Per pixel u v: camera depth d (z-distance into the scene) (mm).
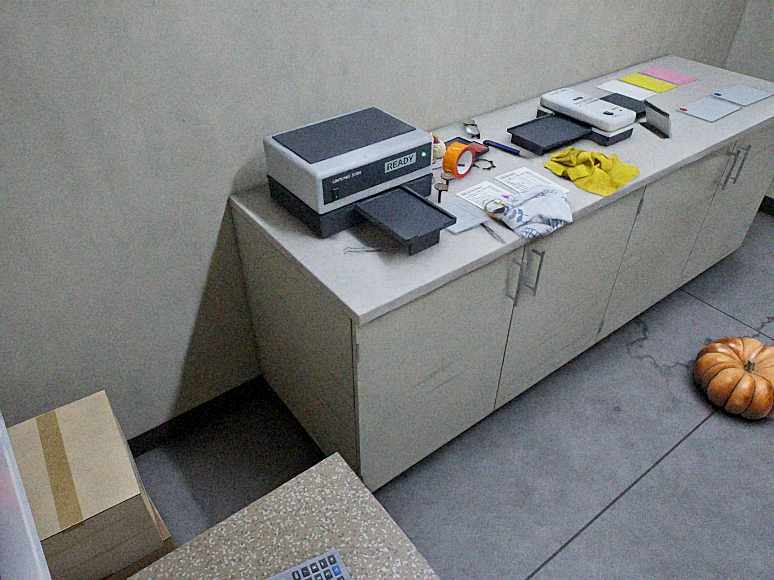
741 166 2295
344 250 1550
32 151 1390
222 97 1609
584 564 1796
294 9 1607
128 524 1440
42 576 462
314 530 1101
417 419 1809
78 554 1398
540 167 1934
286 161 1575
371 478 1822
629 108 2239
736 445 2146
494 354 1905
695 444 2148
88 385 1819
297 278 1569
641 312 2573
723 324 2669
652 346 2553
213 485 2006
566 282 1960
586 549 1834
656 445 2144
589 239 1902
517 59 2257
